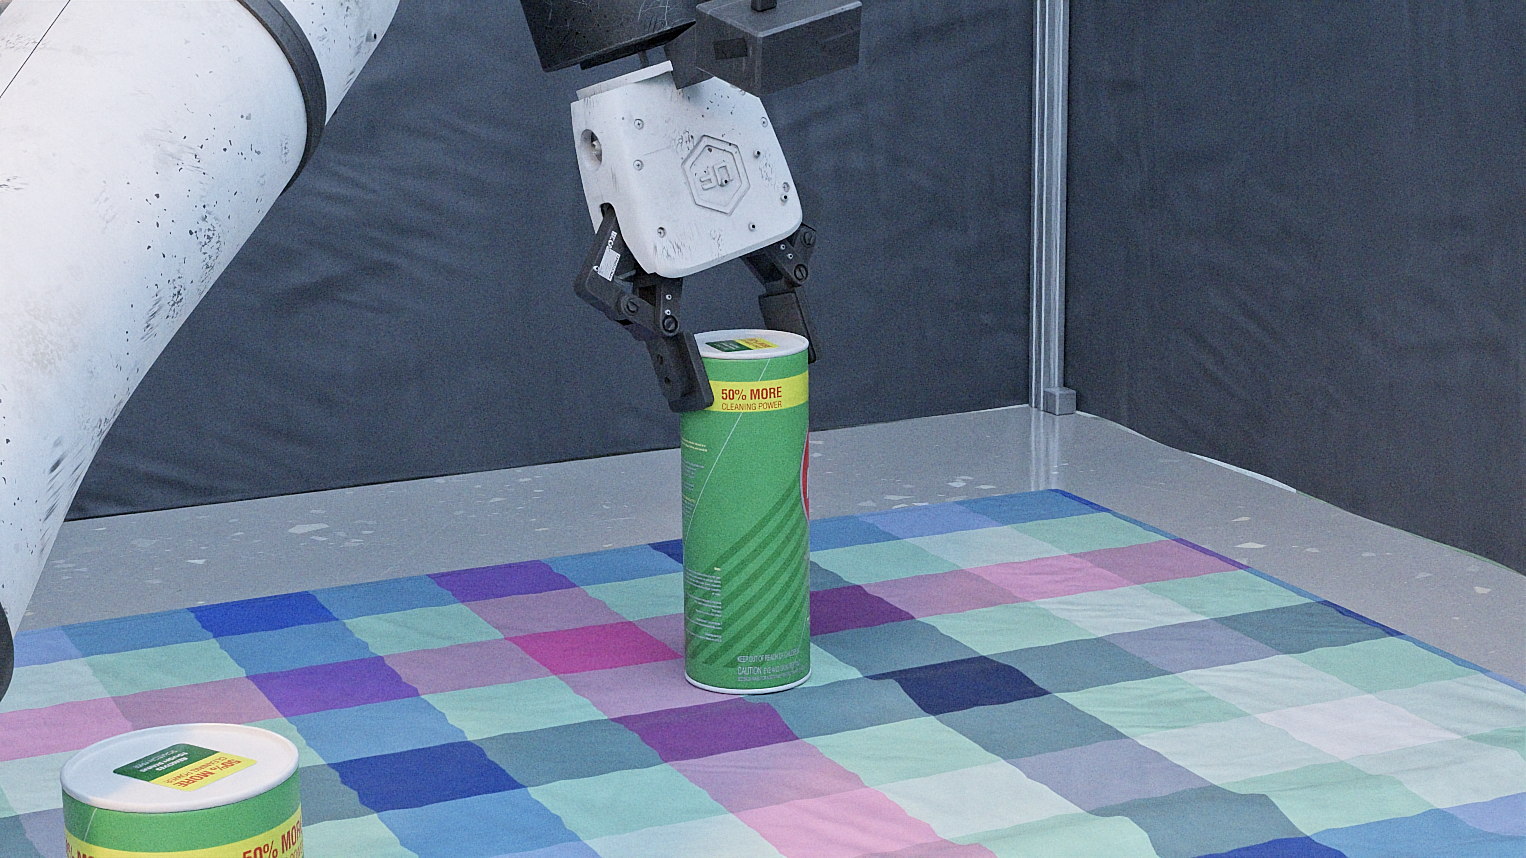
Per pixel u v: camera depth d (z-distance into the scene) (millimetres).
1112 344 1929
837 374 1925
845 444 1879
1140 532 1635
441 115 1749
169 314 783
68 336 732
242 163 809
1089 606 1483
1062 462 1819
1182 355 1836
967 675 1351
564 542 1631
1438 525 1607
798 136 1873
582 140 1297
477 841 1150
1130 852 1123
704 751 1258
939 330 1952
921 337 1946
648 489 1758
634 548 1612
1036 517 1673
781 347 1323
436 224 1764
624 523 1673
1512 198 1517
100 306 746
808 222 1359
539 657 1403
